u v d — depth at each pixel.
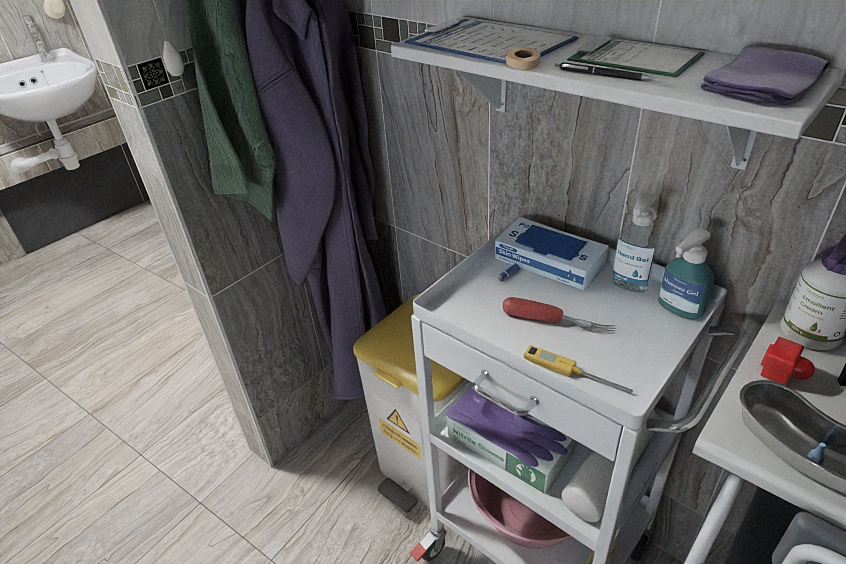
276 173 1.289
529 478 1.139
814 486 0.706
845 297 0.811
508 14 1.033
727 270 1.007
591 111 1.022
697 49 0.863
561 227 1.195
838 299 0.815
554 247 1.093
